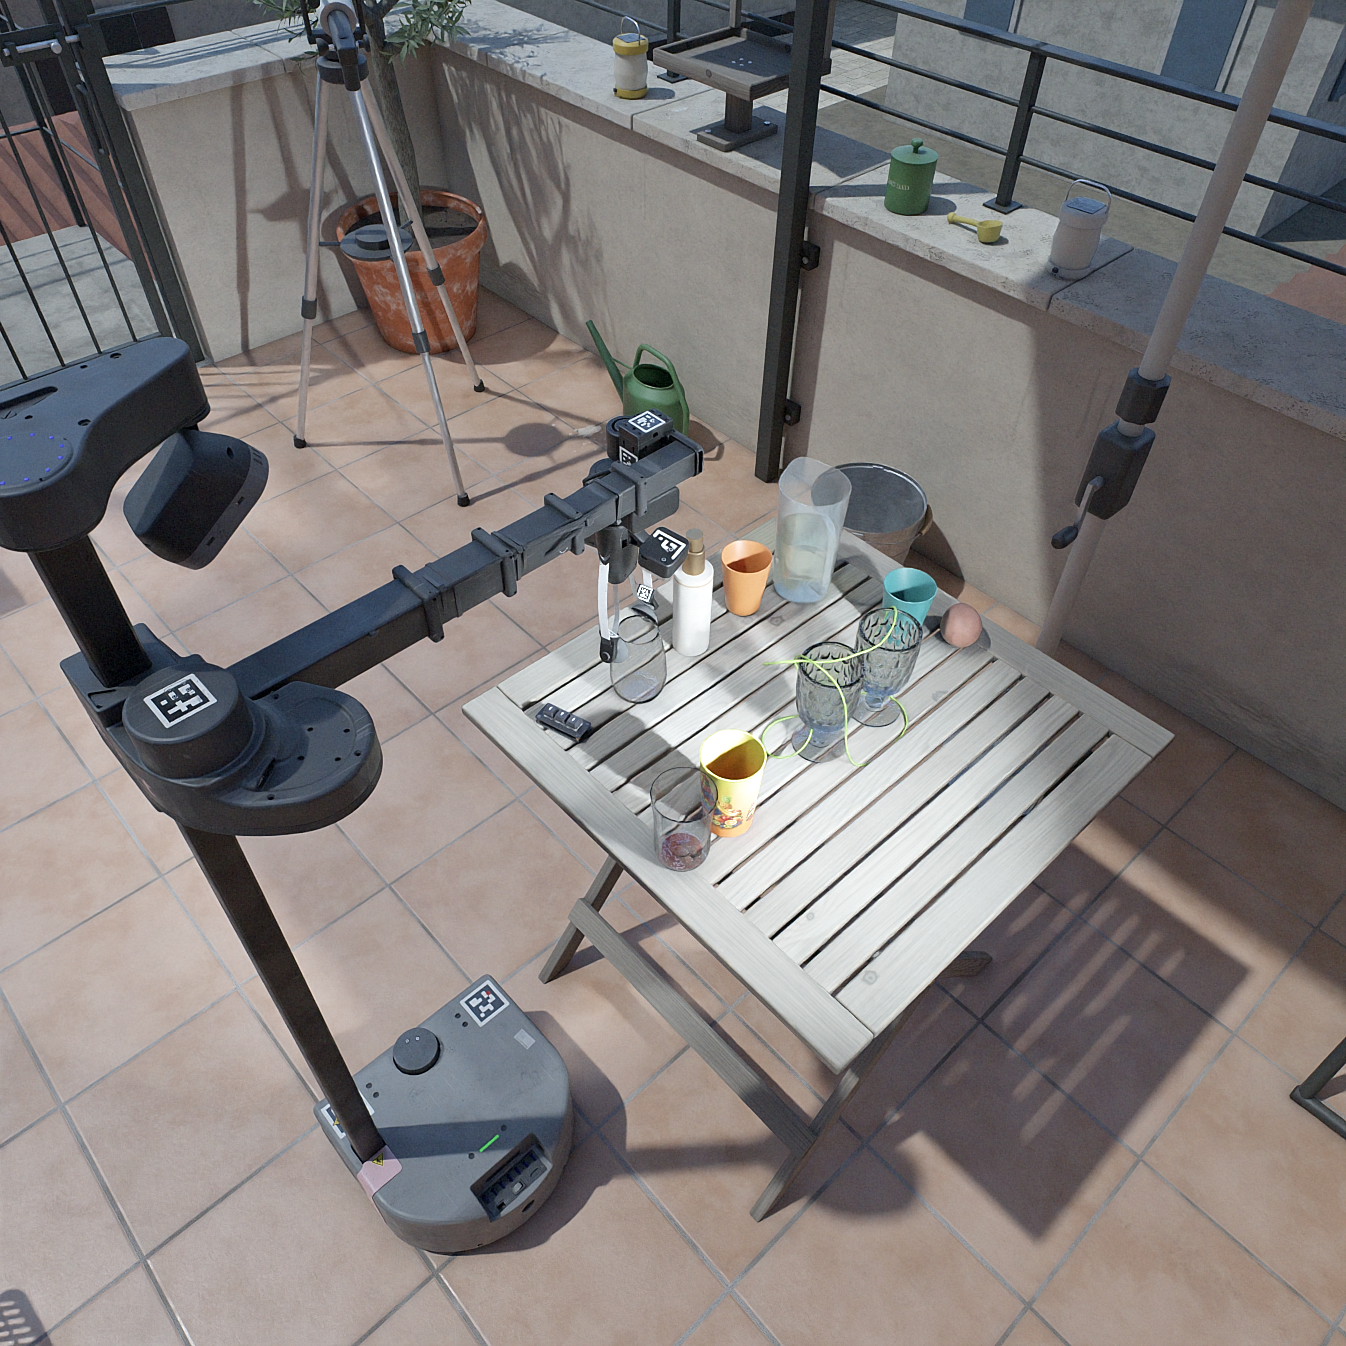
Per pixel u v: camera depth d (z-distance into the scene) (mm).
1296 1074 1888
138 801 2264
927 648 1587
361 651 962
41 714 2427
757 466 3040
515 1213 1633
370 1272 1658
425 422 3240
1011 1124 1822
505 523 2913
